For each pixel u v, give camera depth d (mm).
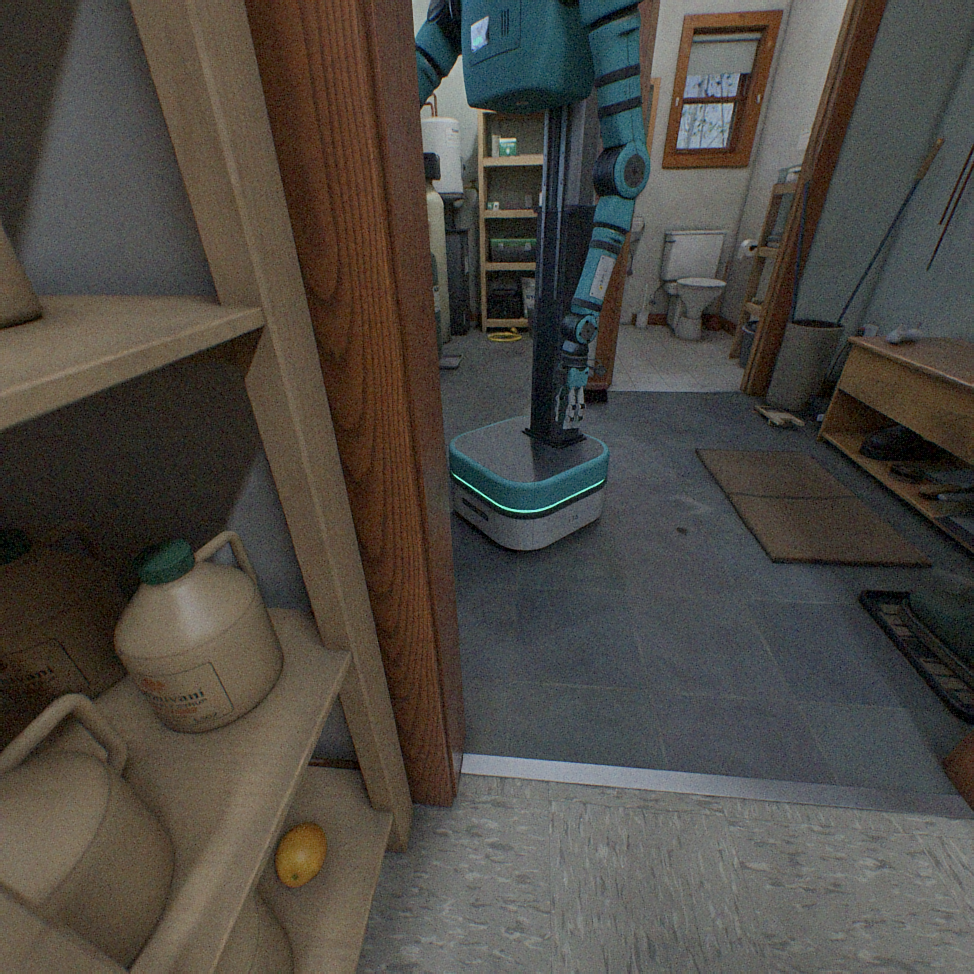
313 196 333
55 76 324
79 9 304
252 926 457
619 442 2071
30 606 389
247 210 280
